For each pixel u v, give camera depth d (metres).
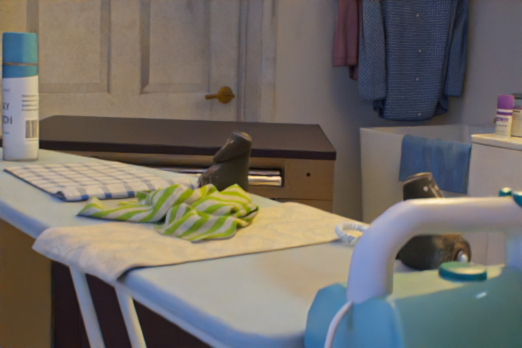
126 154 2.008
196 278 0.919
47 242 1.079
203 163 2.080
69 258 1.026
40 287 2.058
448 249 0.955
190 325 0.851
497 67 3.214
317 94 3.326
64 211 1.231
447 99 3.267
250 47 3.211
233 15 3.223
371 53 2.971
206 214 1.145
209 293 0.867
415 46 3.095
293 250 1.054
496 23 3.206
